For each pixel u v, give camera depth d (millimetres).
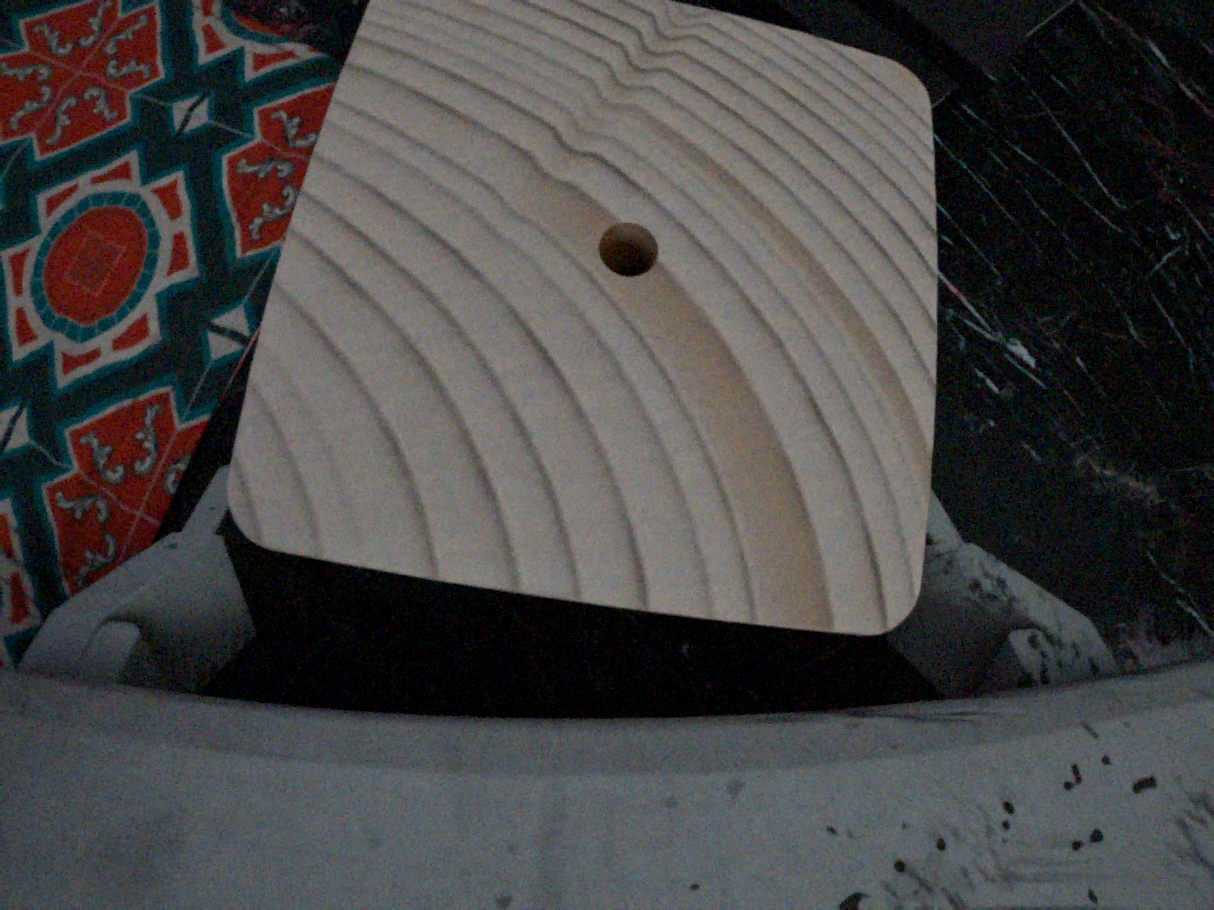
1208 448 161
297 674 128
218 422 133
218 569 84
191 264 134
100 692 53
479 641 133
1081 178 168
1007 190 163
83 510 124
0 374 126
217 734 51
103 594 71
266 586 89
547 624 135
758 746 55
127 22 141
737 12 161
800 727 57
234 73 142
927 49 153
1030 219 163
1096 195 168
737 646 138
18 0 138
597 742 55
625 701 134
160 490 127
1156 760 51
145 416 129
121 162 136
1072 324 159
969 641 86
